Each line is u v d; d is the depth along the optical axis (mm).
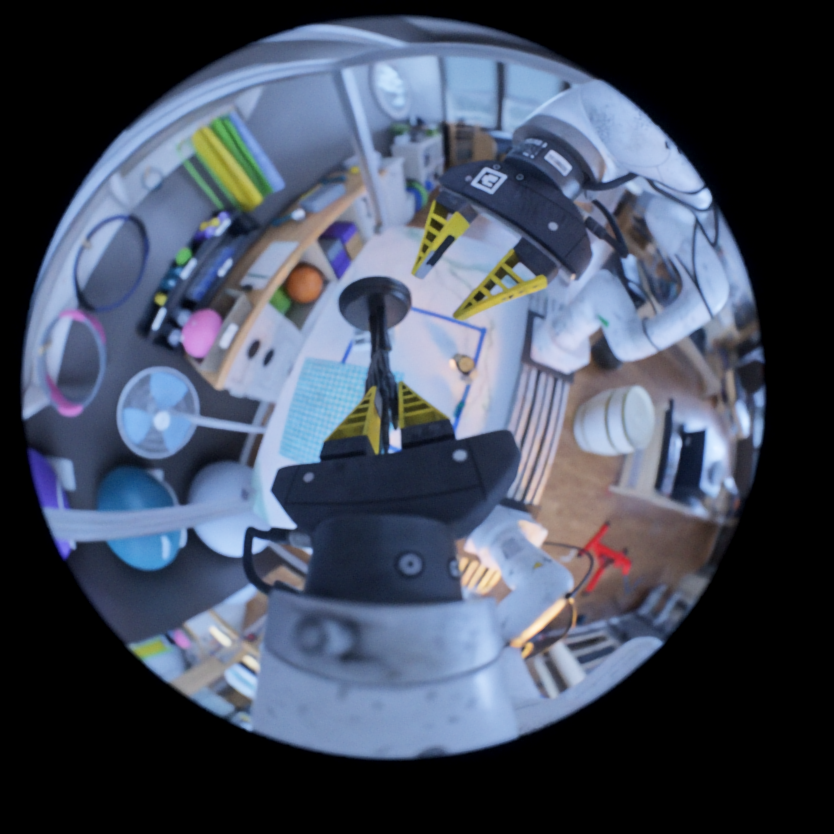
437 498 73
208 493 767
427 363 554
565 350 385
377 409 158
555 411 431
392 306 221
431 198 1956
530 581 160
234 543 736
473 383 522
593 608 573
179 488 823
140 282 374
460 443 94
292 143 592
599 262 1424
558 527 991
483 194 98
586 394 1185
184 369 780
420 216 1863
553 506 1046
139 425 400
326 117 570
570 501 1024
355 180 896
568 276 86
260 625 456
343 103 194
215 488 805
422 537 54
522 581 171
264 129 383
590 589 673
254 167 492
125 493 280
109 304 253
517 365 515
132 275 318
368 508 76
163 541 347
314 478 96
